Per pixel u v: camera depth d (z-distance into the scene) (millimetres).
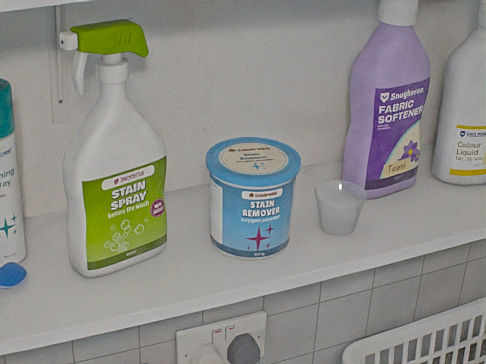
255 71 1126
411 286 1438
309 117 1197
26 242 1023
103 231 940
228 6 1066
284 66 1142
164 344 1261
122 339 1223
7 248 961
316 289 1343
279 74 1144
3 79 909
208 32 1071
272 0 1089
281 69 1142
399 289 1428
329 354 1427
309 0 1112
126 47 881
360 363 1190
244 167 979
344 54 1175
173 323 1250
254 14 1087
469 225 1099
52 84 1009
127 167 925
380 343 1193
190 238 1048
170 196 1137
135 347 1240
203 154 1150
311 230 1075
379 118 1090
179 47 1063
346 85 1200
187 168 1149
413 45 1072
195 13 1051
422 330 1225
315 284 1337
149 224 978
